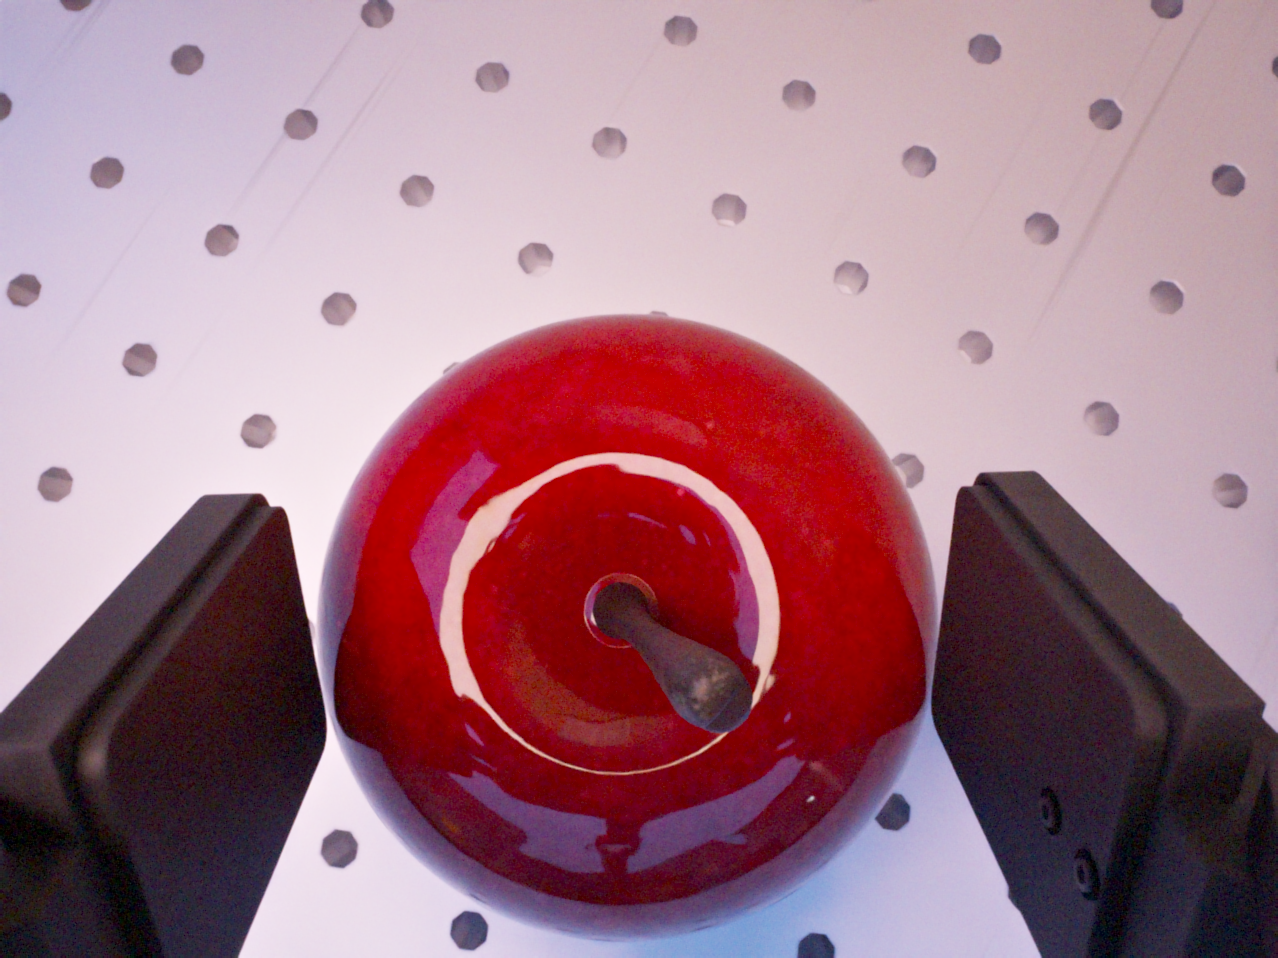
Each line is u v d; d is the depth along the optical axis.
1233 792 0.064
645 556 0.101
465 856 0.098
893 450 0.168
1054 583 0.077
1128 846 0.067
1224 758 0.062
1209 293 0.172
